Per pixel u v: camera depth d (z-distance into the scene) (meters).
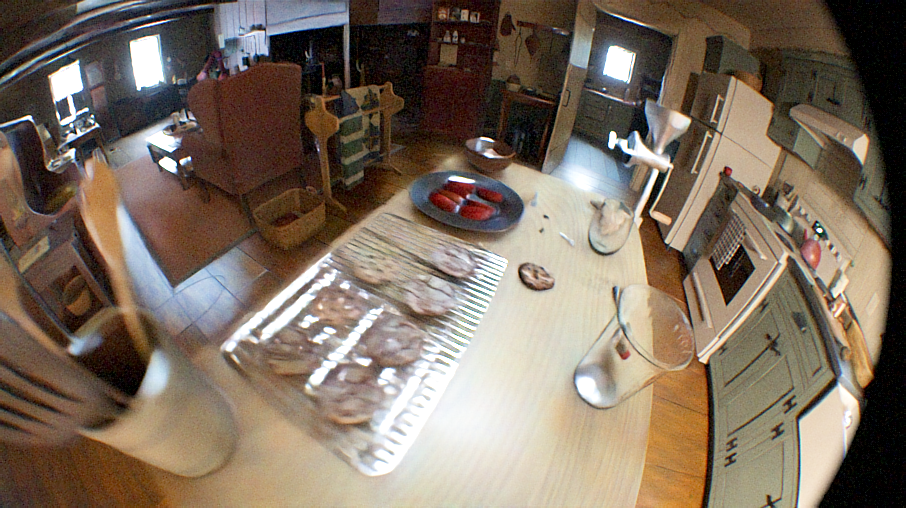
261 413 0.285
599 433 0.262
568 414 0.289
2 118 1.629
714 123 1.246
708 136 1.348
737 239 0.936
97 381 0.069
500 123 3.211
